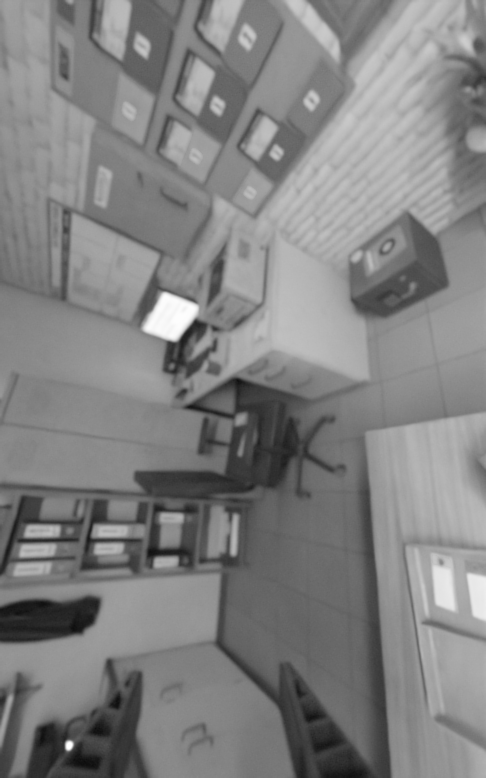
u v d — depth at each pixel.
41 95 1.102
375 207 1.443
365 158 1.243
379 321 1.752
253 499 2.431
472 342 1.293
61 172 1.373
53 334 2.246
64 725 1.735
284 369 1.537
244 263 1.457
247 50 0.937
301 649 1.685
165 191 1.327
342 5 0.908
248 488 1.671
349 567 1.548
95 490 2.133
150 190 1.327
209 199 1.403
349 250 1.697
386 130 1.142
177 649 2.127
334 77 0.984
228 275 1.383
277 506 2.153
